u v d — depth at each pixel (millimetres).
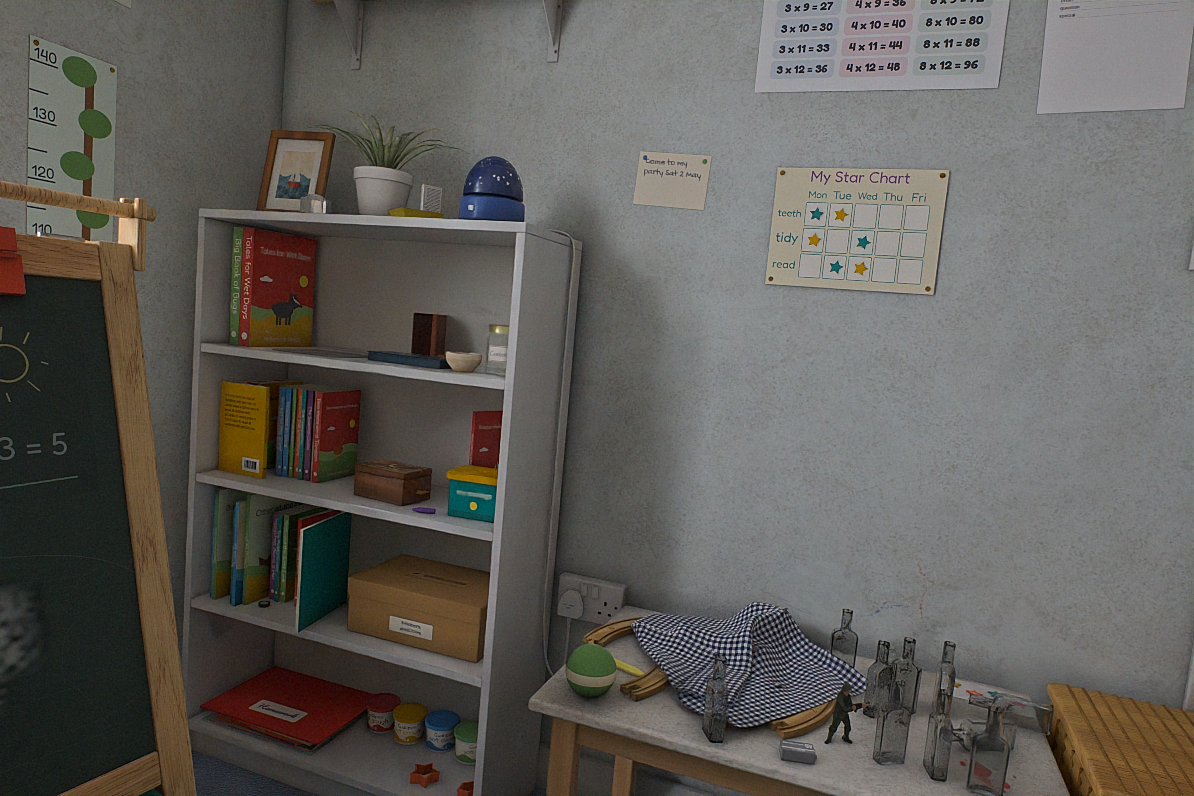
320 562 1613
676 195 1535
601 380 1616
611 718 1133
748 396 1510
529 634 1575
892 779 1038
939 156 1366
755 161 1478
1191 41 1227
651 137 1547
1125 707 1246
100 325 927
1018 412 1347
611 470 1621
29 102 1327
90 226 1453
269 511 1706
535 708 1167
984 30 1328
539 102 1627
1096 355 1300
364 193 1552
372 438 1801
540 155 1634
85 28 1402
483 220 1374
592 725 1135
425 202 1573
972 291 1361
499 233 1401
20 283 846
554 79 1612
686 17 1508
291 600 1723
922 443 1404
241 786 1620
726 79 1488
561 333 1546
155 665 927
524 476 1461
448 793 1535
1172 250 1254
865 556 1451
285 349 1618
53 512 857
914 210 1382
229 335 1656
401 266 1745
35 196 866
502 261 1655
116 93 1471
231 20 1695
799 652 1386
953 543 1396
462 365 1463
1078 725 1169
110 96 1459
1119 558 1306
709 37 1495
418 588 1553
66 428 879
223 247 1653
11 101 1302
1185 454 1265
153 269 1589
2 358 832
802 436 1479
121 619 906
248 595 1677
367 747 1669
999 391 1355
